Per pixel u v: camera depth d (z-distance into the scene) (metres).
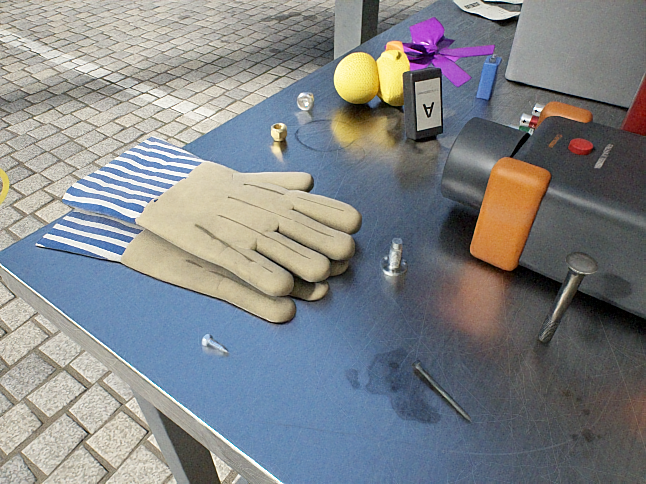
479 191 0.394
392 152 0.520
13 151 2.086
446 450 0.283
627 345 0.338
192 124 2.257
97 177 0.445
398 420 0.297
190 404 0.305
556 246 0.352
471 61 0.699
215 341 0.334
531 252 0.368
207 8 3.479
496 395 0.310
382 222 0.435
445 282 0.381
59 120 2.274
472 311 0.360
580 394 0.310
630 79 0.573
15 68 2.709
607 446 0.285
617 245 0.324
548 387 0.314
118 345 0.337
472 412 0.301
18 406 1.214
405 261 0.394
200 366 0.325
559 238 0.347
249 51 2.900
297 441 0.287
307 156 0.514
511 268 0.382
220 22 3.261
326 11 3.448
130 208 0.414
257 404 0.305
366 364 0.326
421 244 0.414
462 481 0.271
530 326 0.350
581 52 0.584
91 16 3.360
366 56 0.566
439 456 0.281
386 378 0.318
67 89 2.521
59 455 1.122
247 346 0.337
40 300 0.373
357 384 0.315
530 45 0.610
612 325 0.351
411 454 0.282
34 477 1.089
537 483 0.270
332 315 0.357
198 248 0.380
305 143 0.533
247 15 3.365
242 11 3.439
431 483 0.270
